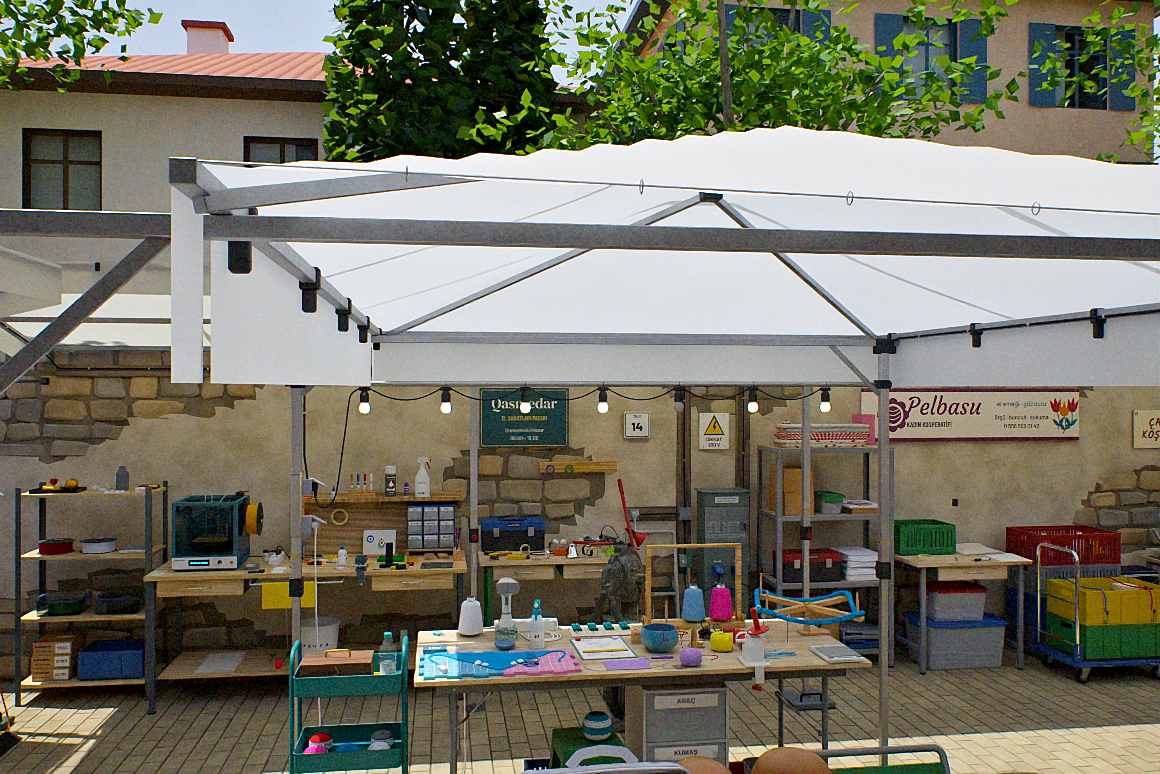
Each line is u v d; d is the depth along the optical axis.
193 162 1.051
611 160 1.666
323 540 6.096
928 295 3.635
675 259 3.779
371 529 6.139
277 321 1.790
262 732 5.119
